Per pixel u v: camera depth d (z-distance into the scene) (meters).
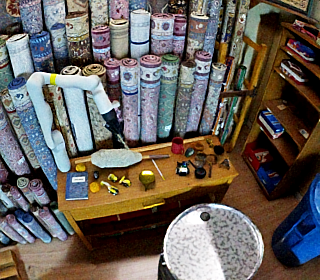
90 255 1.933
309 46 1.677
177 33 1.483
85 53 1.349
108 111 1.158
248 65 2.636
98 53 1.370
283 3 1.710
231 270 1.156
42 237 1.859
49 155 1.624
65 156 1.459
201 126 1.880
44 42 1.195
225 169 1.632
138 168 1.604
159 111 1.700
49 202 1.728
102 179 1.519
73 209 1.348
